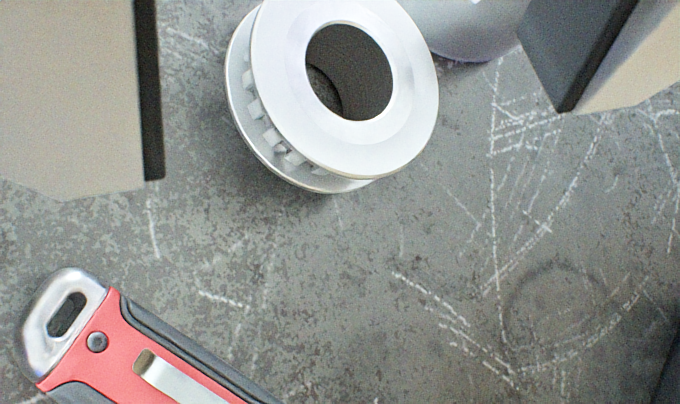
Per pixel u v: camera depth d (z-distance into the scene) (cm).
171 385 20.6
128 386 20.2
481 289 29.1
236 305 24.3
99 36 5.1
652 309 33.5
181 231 23.9
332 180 25.2
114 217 23.0
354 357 25.9
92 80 5.5
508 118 31.7
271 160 24.3
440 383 27.4
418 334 27.3
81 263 22.3
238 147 25.5
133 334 20.6
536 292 30.4
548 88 8.4
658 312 33.6
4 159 6.2
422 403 26.8
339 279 26.3
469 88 31.0
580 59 7.8
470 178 30.0
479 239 29.6
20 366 19.9
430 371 27.3
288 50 23.4
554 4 8.0
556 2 8.0
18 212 21.7
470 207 29.7
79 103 5.7
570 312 31.1
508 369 29.0
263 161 24.3
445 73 30.5
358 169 23.7
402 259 27.7
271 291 24.9
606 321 32.0
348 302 26.2
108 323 20.4
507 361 29.0
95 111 5.9
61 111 5.8
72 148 6.3
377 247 27.3
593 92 8.0
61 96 5.6
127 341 20.5
